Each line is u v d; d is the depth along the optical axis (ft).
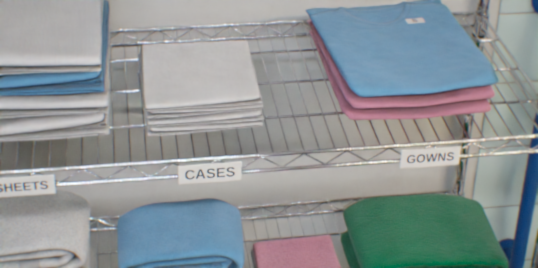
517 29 6.818
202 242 5.945
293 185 7.179
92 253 6.222
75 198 6.041
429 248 6.294
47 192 5.085
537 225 7.685
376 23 6.060
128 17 6.358
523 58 6.938
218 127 5.348
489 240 6.439
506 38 6.839
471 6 6.701
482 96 5.503
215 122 5.333
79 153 6.780
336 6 6.546
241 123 5.378
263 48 6.612
